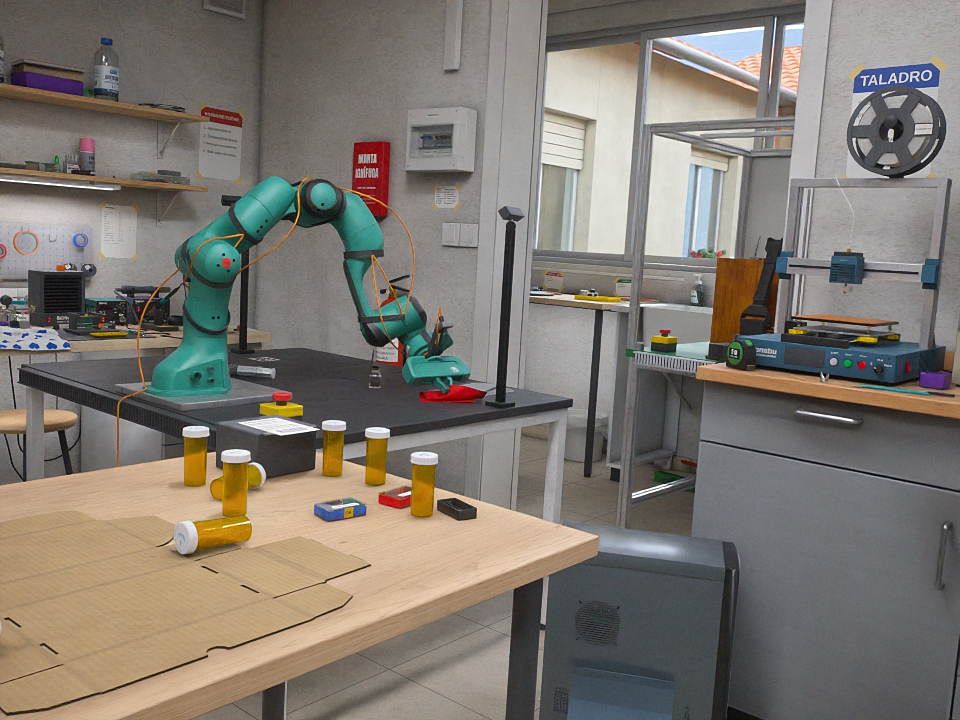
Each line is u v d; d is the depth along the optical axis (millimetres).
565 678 1997
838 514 1954
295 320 4017
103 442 3510
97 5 3492
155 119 3705
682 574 1913
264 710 1624
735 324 3529
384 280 3634
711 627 1911
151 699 739
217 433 1460
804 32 2487
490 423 2389
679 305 4618
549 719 2016
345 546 1130
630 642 1955
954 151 2270
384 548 1131
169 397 2215
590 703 1983
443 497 1372
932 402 1780
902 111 2058
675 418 4817
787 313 2313
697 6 4617
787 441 2018
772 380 1990
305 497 1331
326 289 3869
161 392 2234
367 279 3698
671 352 3289
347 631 890
